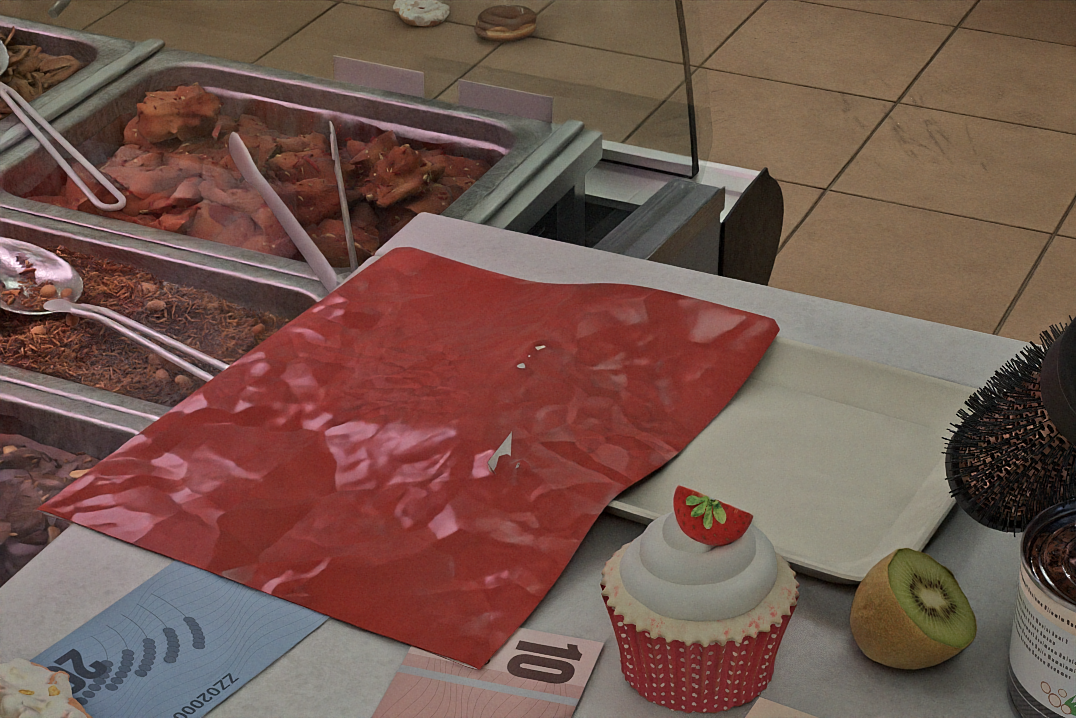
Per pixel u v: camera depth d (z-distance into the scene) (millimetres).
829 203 3112
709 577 781
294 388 987
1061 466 778
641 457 924
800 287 2912
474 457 913
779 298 1057
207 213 1534
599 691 814
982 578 870
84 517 906
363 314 1043
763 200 1720
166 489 922
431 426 938
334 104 1655
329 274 1369
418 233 1114
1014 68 3495
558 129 1580
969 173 3188
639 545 809
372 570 872
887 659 807
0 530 1186
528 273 1079
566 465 908
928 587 815
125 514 907
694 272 1079
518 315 1028
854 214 3084
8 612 855
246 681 818
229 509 908
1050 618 763
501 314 1034
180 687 815
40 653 832
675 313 1011
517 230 1489
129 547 890
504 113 1617
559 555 868
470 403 948
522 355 978
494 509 891
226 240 1513
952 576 829
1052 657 768
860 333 1029
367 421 957
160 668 825
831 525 894
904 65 3507
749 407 968
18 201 1498
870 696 811
